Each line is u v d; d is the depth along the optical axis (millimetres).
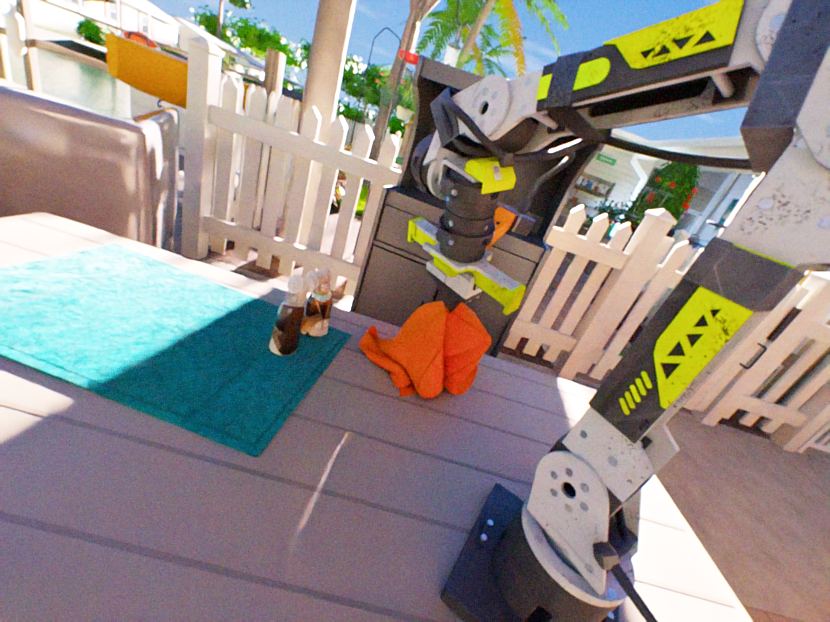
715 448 1899
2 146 788
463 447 463
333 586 280
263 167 2279
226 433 364
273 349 494
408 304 1344
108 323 446
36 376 355
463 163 370
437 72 1048
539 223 1456
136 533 269
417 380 505
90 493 282
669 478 1530
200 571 261
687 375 207
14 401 326
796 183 175
